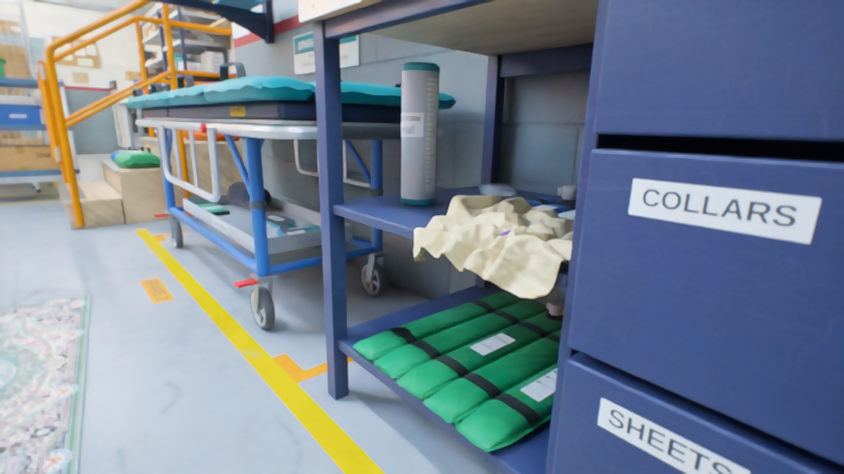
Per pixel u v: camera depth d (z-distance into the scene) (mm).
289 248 1521
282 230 1739
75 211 2548
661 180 405
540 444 694
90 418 968
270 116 1058
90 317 1455
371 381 1133
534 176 1224
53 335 1314
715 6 353
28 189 3933
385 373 880
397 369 867
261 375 1147
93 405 1012
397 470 844
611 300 460
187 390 1077
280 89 958
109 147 7921
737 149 820
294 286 1774
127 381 1107
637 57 404
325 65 856
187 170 2908
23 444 876
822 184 321
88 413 984
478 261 590
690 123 380
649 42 395
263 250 1313
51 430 917
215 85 1155
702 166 378
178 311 1517
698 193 383
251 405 1026
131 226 2687
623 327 455
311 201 2299
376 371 899
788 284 345
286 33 2224
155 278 1822
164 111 1903
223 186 3093
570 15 760
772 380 363
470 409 751
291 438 922
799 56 320
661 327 425
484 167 1280
